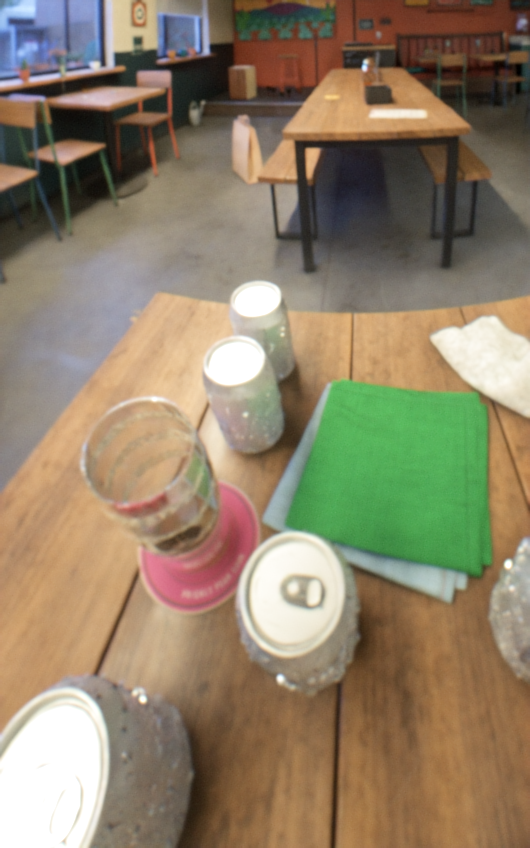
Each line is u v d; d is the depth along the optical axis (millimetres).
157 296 405
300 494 153
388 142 1400
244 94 4835
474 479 157
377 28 5972
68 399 574
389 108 1754
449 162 1383
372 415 236
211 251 1551
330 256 1559
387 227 1825
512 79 4304
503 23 5882
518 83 5484
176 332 341
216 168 2726
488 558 95
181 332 343
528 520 116
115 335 889
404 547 109
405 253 1558
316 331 369
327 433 212
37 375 612
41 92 1913
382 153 3105
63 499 108
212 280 1319
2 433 391
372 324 381
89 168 2333
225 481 162
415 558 100
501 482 152
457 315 382
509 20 5875
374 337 356
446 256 1399
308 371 302
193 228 1759
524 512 123
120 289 1149
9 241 1259
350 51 5442
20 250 1218
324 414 235
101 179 2226
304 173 1408
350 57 5445
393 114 1614
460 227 1755
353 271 1433
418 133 1346
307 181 1444
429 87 5414
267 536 120
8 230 1351
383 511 139
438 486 156
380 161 2902
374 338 355
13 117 1365
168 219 1829
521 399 223
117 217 1762
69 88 2205
